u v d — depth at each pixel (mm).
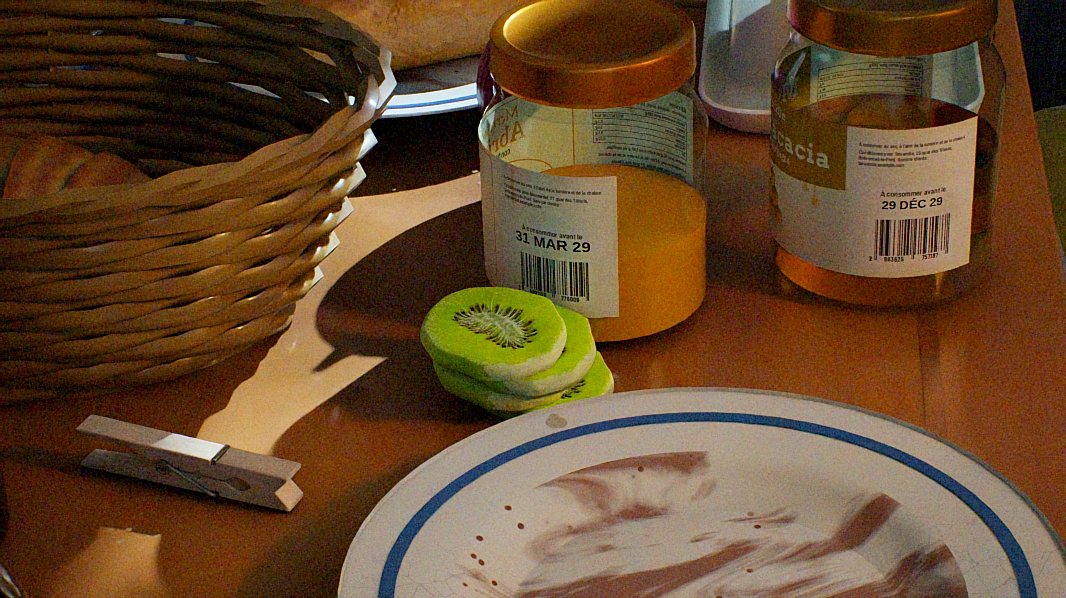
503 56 753
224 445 718
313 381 774
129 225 723
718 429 709
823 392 757
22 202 705
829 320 797
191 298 754
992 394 753
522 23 773
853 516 679
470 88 933
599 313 773
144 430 724
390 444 739
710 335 791
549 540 679
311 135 741
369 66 786
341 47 818
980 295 808
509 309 755
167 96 864
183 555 691
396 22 949
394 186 896
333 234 808
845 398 754
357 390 768
